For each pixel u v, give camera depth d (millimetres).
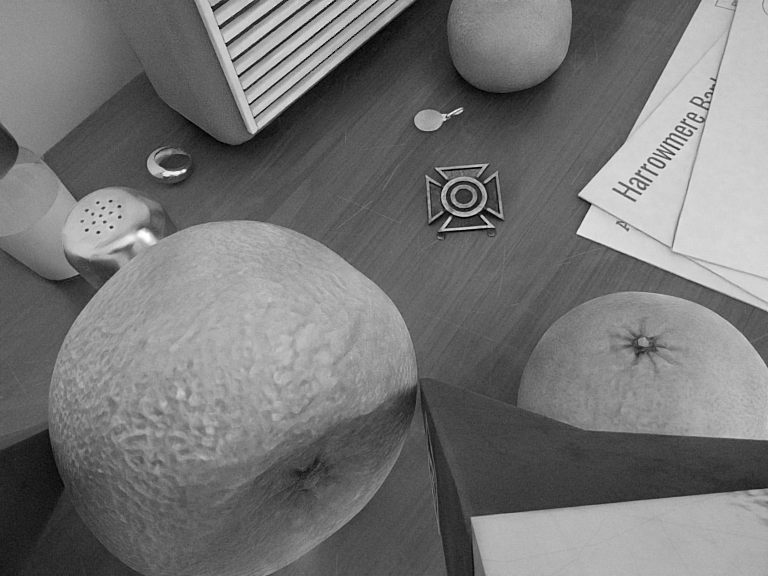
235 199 293
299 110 319
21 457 92
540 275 257
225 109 271
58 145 322
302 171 298
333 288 89
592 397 160
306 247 97
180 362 77
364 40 311
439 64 327
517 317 248
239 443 78
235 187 297
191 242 92
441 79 321
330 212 284
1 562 85
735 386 153
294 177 296
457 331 247
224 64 249
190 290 83
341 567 207
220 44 241
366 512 215
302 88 294
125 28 265
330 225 280
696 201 264
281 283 85
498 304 252
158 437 76
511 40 273
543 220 270
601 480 54
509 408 81
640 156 280
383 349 92
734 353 159
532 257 261
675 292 247
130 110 331
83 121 331
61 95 338
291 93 291
